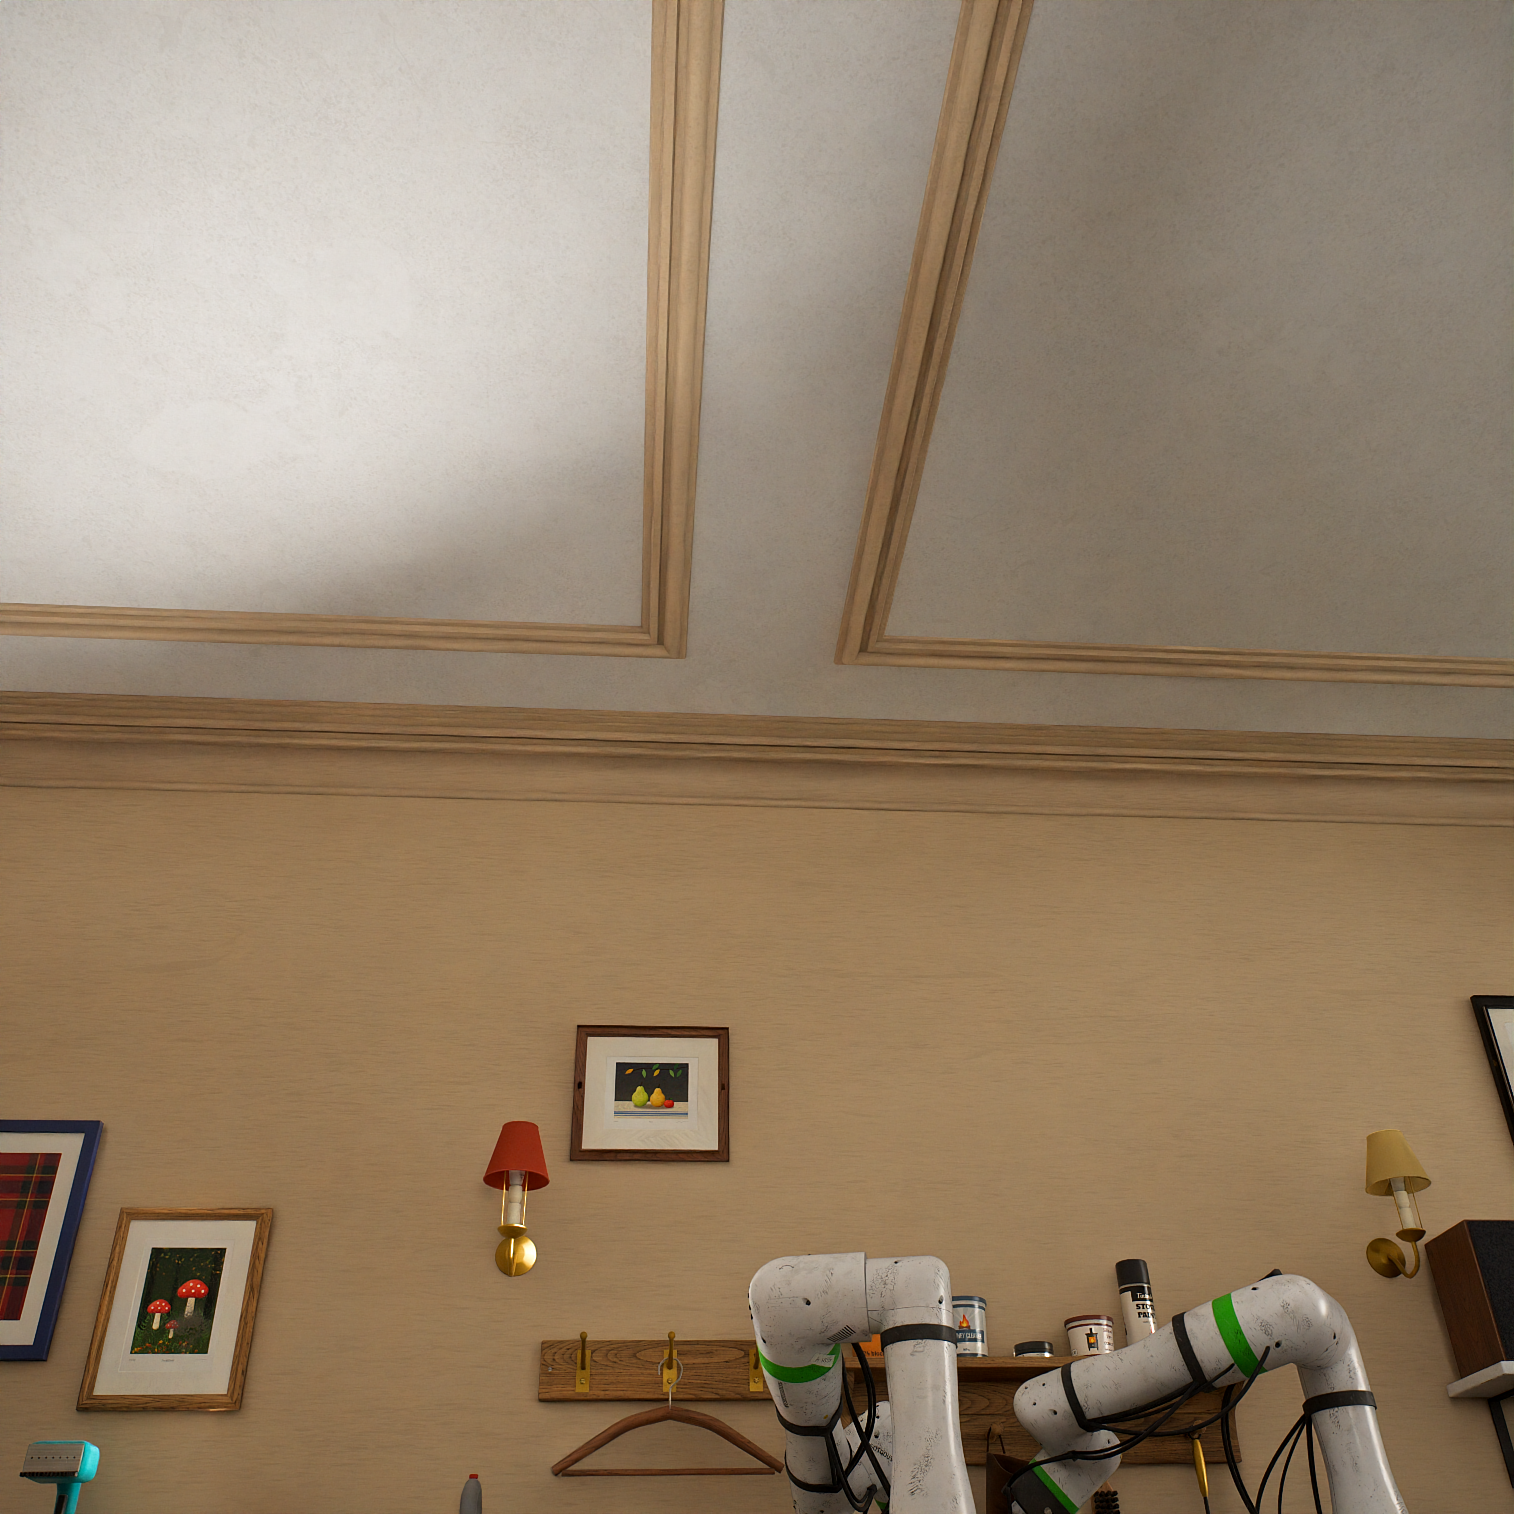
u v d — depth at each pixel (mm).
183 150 2238
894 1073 3257
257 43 2101
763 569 3061
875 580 3082
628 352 2578
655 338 2547
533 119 2207
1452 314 2546
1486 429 2773
